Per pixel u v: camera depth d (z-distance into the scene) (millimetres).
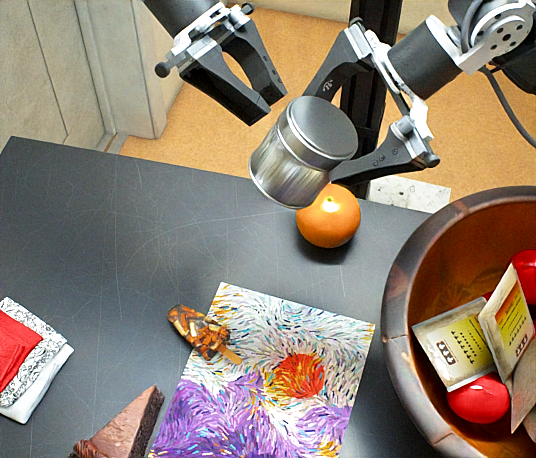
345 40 651
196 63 588
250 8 694
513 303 739
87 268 937
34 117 1638
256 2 2434
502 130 2111
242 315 899
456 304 856
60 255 949
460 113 2149
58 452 789
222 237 970
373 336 884
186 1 598
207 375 850
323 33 2364
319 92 665
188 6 599
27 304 903
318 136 623
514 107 2172
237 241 966
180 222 984
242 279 931
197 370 854
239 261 947
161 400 820
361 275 936
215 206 1001
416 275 750
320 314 901
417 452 796
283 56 2291
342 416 821
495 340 722
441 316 791
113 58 1828
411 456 793
